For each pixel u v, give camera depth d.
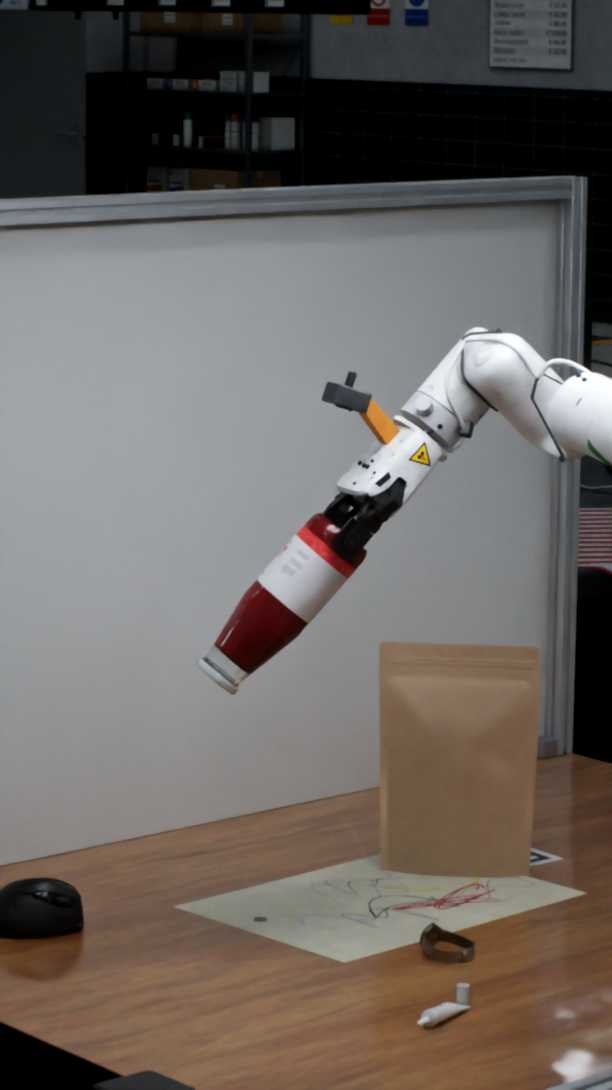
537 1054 3.222
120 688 3.987
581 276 4.386
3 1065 3.334
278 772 4.187
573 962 3.533
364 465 3.429
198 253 3.967
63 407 3.863
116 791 4.008
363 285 4.159
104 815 4.001
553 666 4.491
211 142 20.105
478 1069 3.175
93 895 3.781
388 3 19.324
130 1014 3.339
